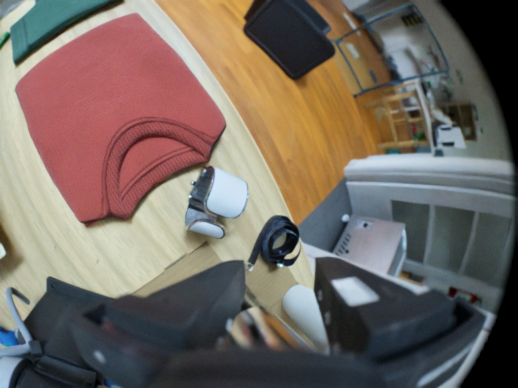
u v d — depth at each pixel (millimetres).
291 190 1149
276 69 1032
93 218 150
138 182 166
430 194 613
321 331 156
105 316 62
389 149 1690
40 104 114
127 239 175
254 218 217
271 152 1073
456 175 385
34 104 110
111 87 140
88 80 132
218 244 206
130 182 163
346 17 1358
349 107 1317
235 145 200
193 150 177
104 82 137
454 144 553
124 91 144
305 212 1210
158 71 148
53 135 126
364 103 1380
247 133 203
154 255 185
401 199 867
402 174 808
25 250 137
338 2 1314
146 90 151
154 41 138
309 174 1189
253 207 215
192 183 174
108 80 138
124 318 50
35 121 114
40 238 144
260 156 211
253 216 216
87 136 140
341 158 1302
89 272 165
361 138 1406
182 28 810
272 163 1082
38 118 115
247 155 206
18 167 127
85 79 131
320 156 1213
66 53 115
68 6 94
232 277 92
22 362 51
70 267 157
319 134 1195
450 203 462
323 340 147
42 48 109
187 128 169
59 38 115
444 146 668
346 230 1245
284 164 1111
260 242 209
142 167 167
